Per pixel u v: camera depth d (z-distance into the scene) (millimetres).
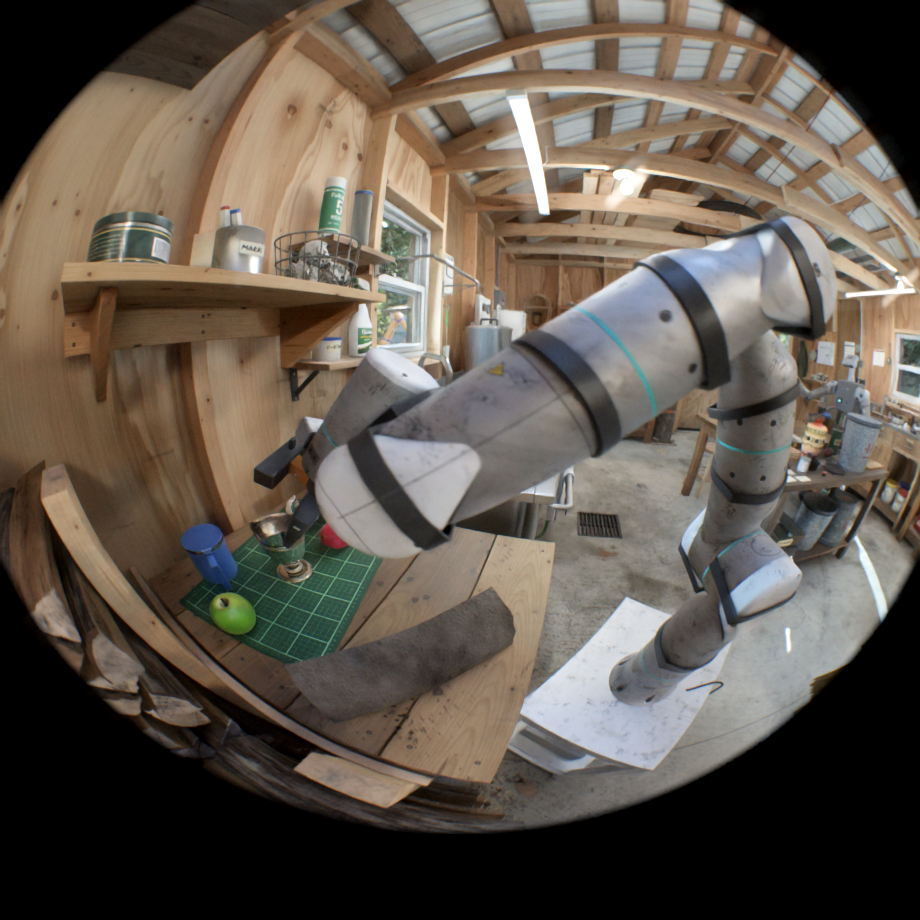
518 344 196
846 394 979
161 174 276
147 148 205
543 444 167
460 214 1923
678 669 187
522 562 506
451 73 704
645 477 2308
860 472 505
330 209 701
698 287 136
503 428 170
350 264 925
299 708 145
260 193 545
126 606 99
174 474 438
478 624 297
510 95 646
